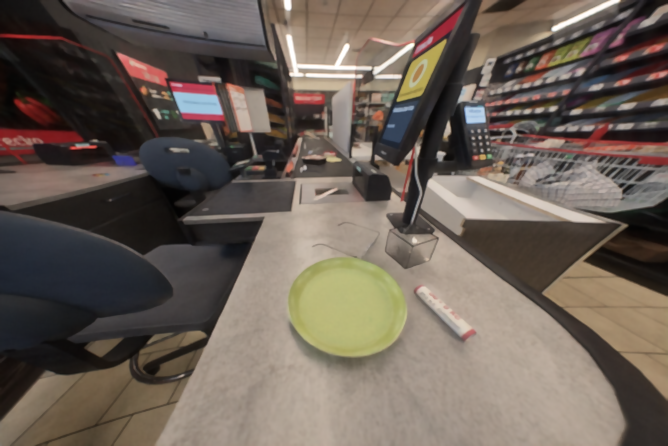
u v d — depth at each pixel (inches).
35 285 13.64
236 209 28.22
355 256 17.14
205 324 21.68
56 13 97.81
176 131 145.57
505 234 34.22
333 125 130.62
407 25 176.52
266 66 74.42
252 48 49.07
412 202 22.12
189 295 24.50
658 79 72.65
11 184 35.99
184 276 27.37
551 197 54.51
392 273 16.38
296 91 317.43
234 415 8.88
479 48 213.33
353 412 8.86
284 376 9.94
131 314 22.59
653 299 53.33
